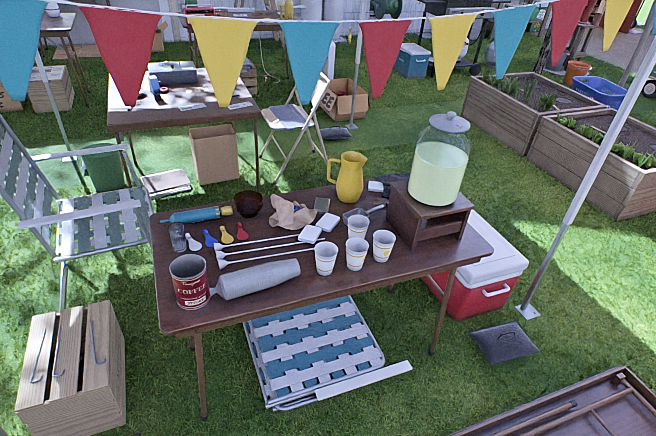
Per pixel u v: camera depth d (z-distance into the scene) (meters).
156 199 2.976
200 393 1.654
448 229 1.601
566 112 3.721
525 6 1.199
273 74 5.146
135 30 0.886
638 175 2.927
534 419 1.804
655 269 2.720
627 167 2.988
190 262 1.316
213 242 1.543
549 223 3.065
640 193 3.020
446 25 1.143
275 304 1.340
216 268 1.450
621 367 2.037
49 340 1.700
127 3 5.529
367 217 1.681
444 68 1.222
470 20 1.161
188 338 2.085
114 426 1.721
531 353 2.101
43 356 1.642
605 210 3.198
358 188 1.762
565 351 2.165
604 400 1.897
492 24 7.767
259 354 1.964
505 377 2.004
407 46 5.396
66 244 1.973
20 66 0.849
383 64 1.143
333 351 1.975
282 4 4.228
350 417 1.822
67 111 3.995
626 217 3.155
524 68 6.073
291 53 1.034
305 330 2.060
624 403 1.942
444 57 1.200
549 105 3.717
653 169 2.936
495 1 5.182
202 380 1.605
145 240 2.033
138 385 1.877
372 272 1.483
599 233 2.991
